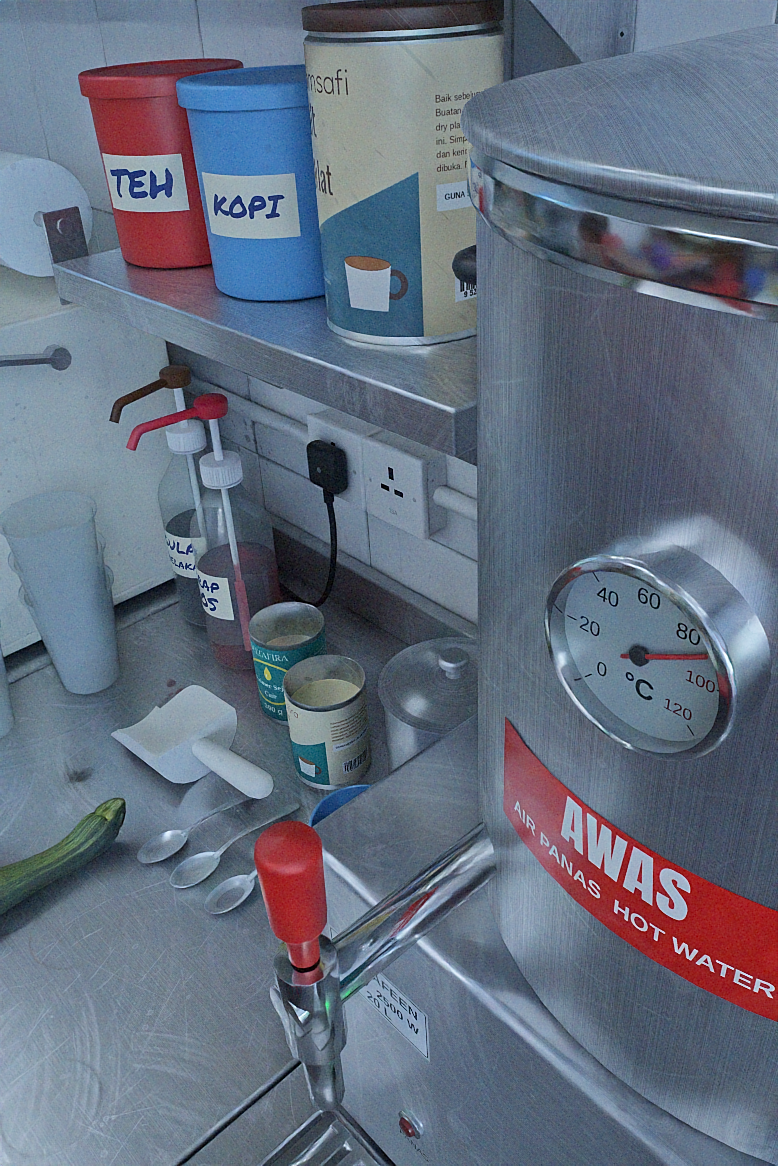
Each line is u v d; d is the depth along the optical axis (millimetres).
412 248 631
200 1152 630
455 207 623
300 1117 646
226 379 1184
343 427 989
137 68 851
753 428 222
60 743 970
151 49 1025
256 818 873
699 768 279
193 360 1226
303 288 759
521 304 276
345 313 676
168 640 1108
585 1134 397
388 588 1068
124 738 904
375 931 388
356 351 662
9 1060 689
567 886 355
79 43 1124
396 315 656
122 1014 716
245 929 773
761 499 229
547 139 244
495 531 337
